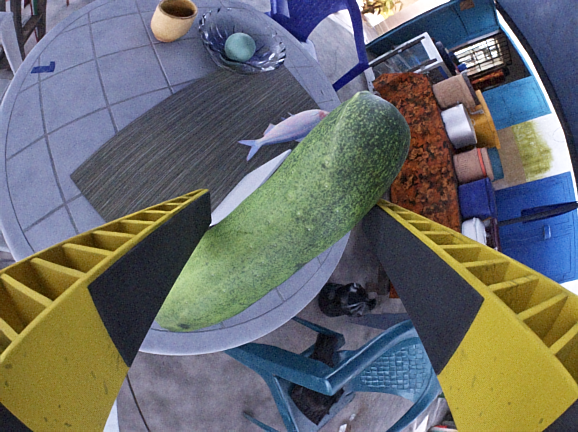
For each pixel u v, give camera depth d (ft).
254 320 1.210
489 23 5.510
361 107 0.262
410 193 5.177
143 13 1.033
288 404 2.195
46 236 0.661
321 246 0.314
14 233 0.543
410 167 5.325
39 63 0.607
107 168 0.885
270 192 0.318
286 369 2.007
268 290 0.352
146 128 1.024
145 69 1.045
